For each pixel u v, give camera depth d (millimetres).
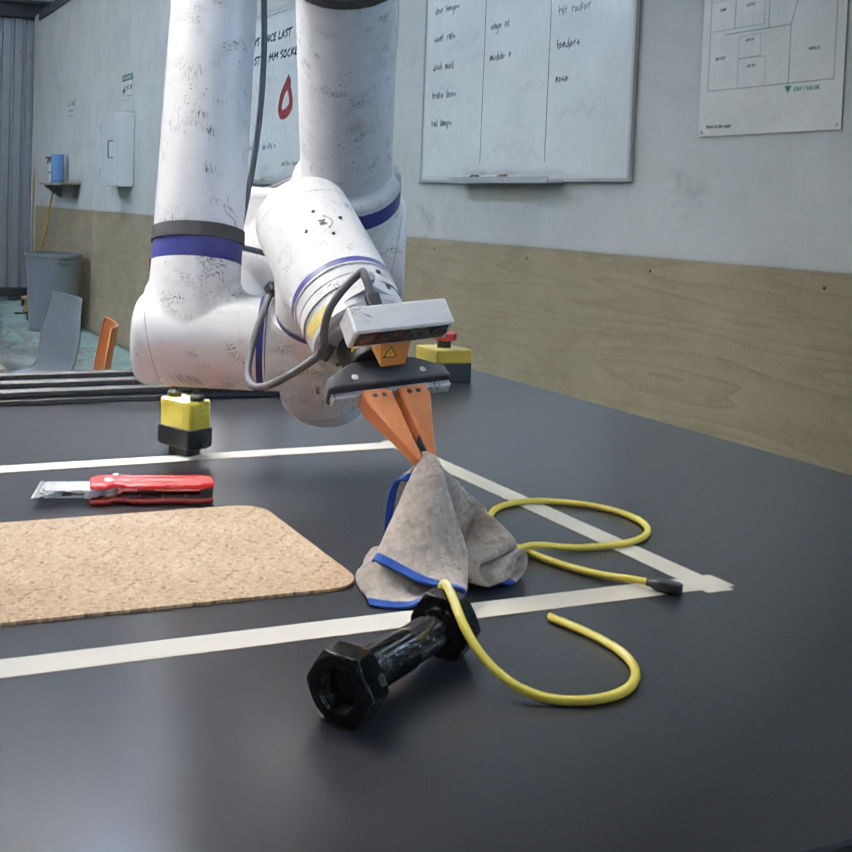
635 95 3345
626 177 3368
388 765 568
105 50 9153
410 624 676
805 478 1213
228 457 1232
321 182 1079
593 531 989
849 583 870
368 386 922
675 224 3194
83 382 1595
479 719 622
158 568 850
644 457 1293
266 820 514
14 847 487
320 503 1056
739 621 782
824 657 723
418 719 620
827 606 818
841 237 2686
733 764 579
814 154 2759
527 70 3830
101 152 8665
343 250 996
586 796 544
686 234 3154
